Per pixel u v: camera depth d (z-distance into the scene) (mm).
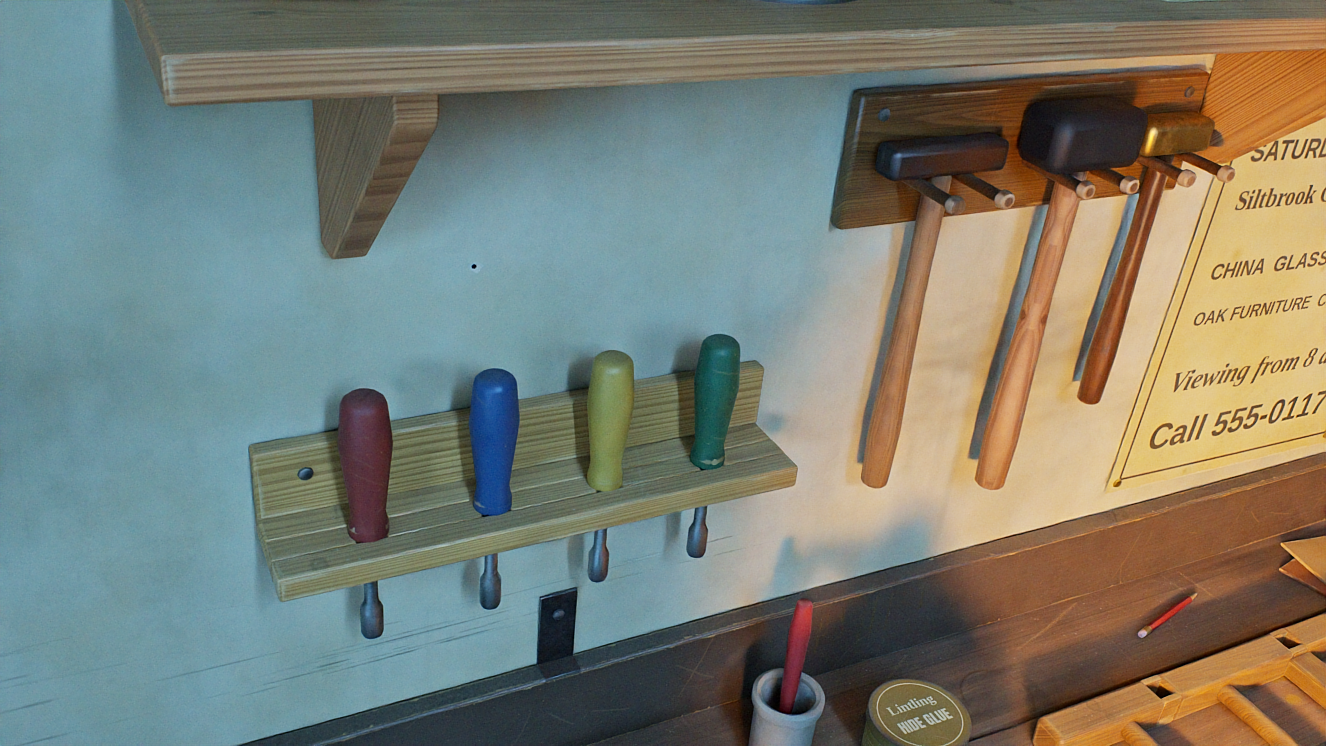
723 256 841
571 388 837
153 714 810
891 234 904
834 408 967
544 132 734
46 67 594
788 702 963
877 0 621
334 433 761
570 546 909
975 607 1154
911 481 1056
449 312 764
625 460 853
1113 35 631
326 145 643
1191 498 1247
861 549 1070
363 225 632
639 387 846
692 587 993
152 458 721
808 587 1062
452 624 893
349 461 716
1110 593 1242
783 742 958
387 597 853
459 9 524
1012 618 1192
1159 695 1093
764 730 961
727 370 812
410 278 740
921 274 881
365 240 659
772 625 1029
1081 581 1217
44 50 590
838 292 908
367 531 745
